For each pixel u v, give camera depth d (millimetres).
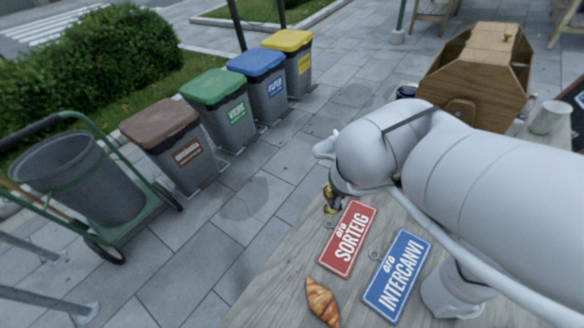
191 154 1666
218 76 1871
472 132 147
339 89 2730
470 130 151
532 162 110
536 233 98
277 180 1889
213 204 1802
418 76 2715
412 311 558
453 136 150
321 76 3000
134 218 1528
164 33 3147
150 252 1587
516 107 611
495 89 612
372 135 208
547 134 883
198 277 1432
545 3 3757
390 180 826
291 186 1829
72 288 1481
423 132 205
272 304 604
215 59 3515
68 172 1142
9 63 2239
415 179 160
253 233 1590
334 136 386
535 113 969
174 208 1822
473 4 4133
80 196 1238
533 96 899
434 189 145
